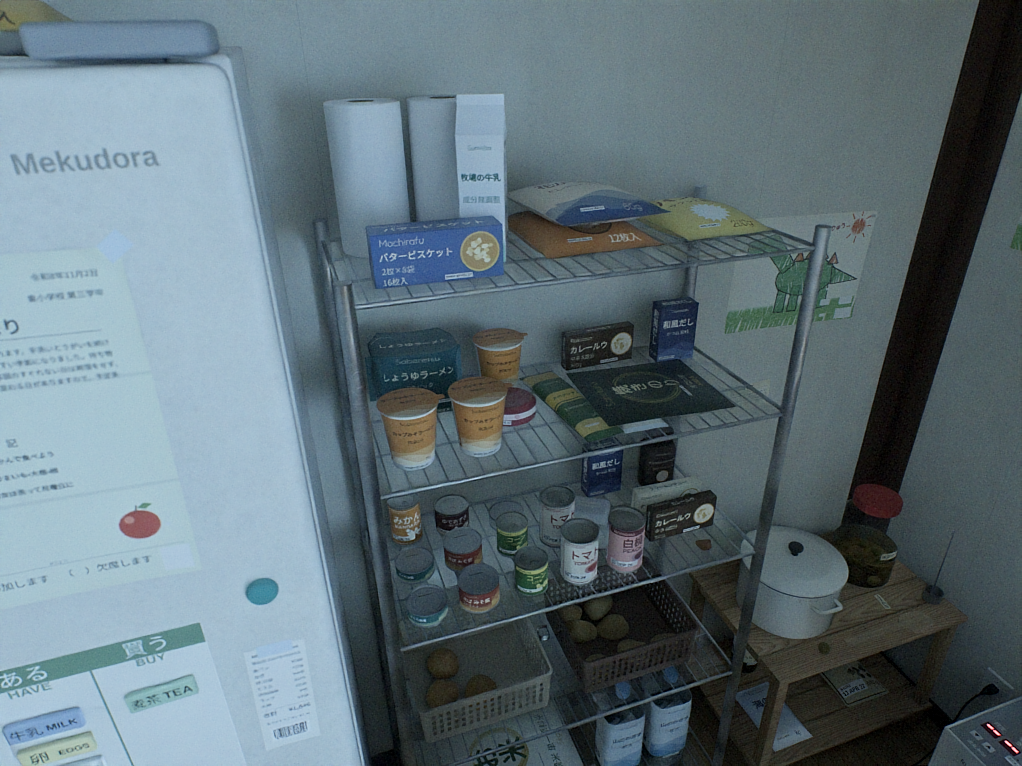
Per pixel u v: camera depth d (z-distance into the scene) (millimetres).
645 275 1468
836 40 1372
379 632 1612
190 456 568
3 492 526
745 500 1902
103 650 620
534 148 1265
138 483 558
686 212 1145
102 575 586
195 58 503
